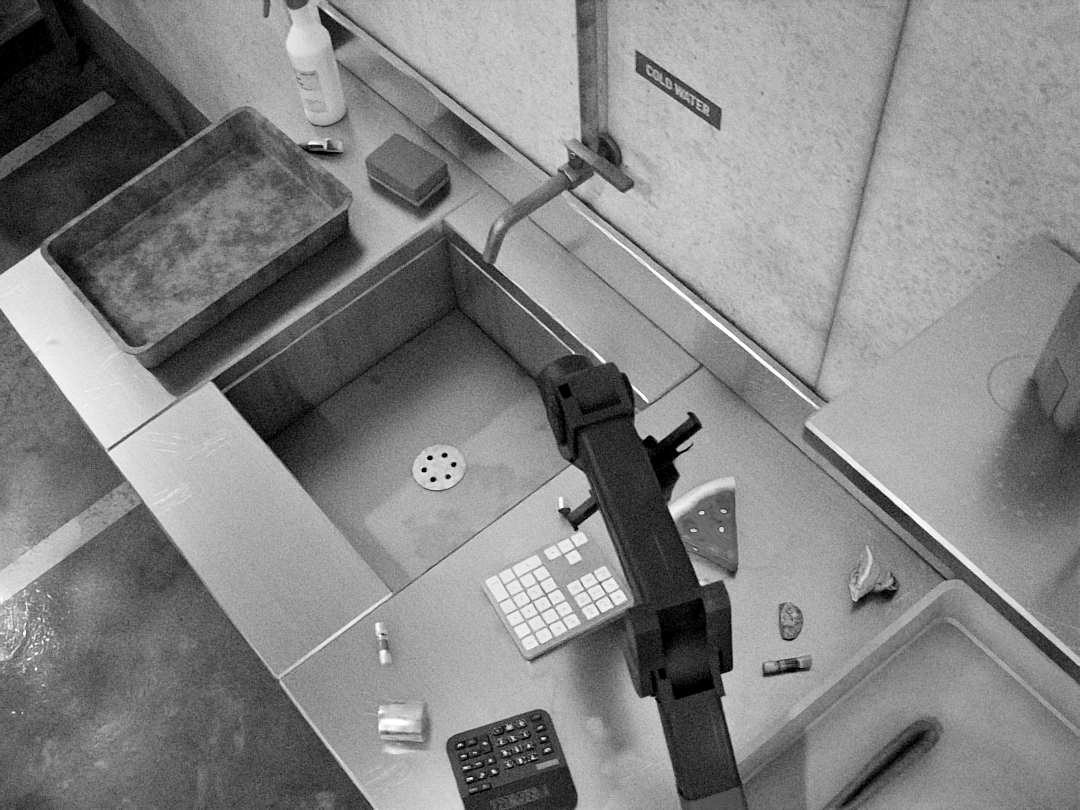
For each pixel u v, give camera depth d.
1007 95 0.885
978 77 0.898
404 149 1.749
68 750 2.479
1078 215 0.899
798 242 1.231
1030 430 0.866
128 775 2.428
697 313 1.460
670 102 1.265
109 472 2.756
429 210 1.736
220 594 1.536
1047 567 0.820
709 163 1.276
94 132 3.264
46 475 2.791
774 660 1.352
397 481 1.788
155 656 2.530
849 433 0.895
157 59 2.898
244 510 1.582
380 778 1.390
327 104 1.816
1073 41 0.807
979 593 0.843
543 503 1.496
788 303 1.317
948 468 0.867
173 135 3.192
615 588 1.416
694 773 1.077
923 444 0.879
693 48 1.173
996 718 1.268
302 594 1.512
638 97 1.310
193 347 1.716
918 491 0.864
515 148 1.636
